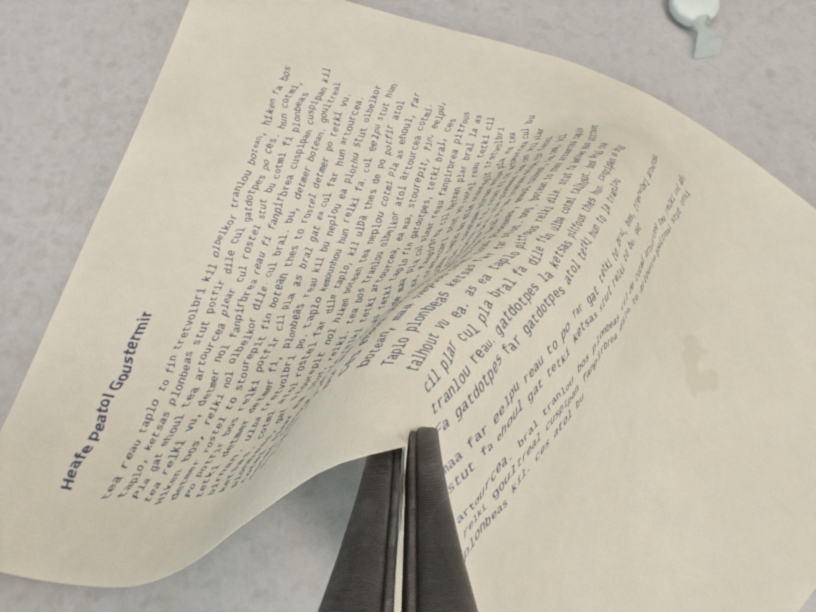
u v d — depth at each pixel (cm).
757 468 19.7
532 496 14.8
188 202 21.1
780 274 21.9
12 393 18.8
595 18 25.1
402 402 10.2
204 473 16.1
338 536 18.2
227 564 17.8
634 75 24.3
